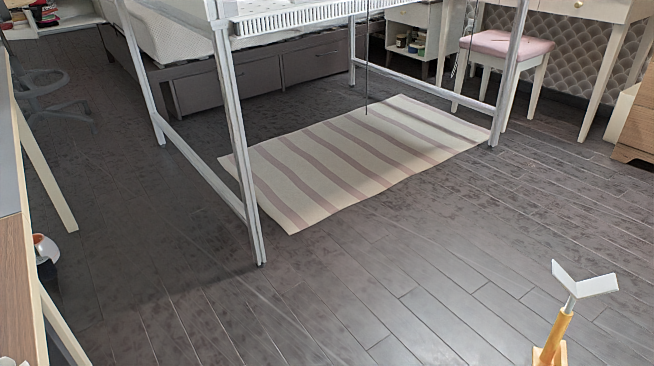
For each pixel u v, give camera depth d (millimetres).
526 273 1443
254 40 2642
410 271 1475
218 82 2675
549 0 2031
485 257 1516
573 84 2516
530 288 1387
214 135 2439
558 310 1309
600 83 1994
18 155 753
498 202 1786
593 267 1453
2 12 1962
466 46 2287
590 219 1668
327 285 1436
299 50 2915
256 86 2847
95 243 1673
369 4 1226
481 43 2212
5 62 1220
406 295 1385
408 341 1239
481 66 3010
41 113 2452
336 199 1848
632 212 1693
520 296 1361
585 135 2157
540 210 1729
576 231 1612
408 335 1257
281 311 1352
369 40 3918
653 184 1848
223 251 1602
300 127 2479
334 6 1162
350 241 1619
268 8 1109
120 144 2393
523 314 1303
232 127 1185
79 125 2637
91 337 1299
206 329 1306
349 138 2326
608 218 1668
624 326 1251
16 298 453
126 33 1975
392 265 1502
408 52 3068
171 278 1496
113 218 1808
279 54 2837
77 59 3880
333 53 3095
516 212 1725
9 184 650
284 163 2128
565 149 2134
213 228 1722
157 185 2013
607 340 1214
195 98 2634
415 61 3414
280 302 1383
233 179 2029
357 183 1947
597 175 1926
